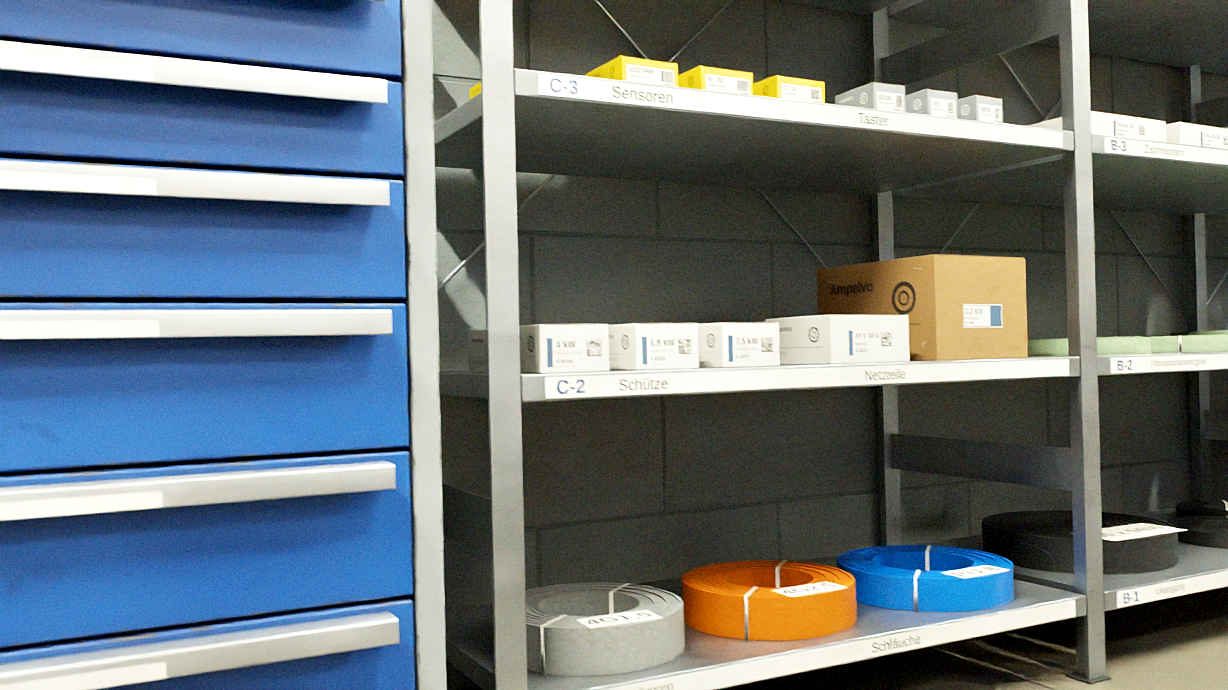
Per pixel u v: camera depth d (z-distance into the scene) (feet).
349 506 3.358
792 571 5.307
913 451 6.629
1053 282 7.746
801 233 6.679
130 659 2.956
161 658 2.993
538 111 4.281
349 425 3.363
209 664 3.052
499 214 3.964
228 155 3.207
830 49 6.815
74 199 3.011
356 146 3.389
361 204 3.284
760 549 6.491
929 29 7.219
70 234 3.004
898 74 6.689
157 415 3.102
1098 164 5.872
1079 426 5.516
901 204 7.072
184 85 3.052
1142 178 6.414
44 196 2.975
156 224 3.110
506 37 3.990
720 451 6.367
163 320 3.011
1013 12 5.864
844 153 5.363
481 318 5.672
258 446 3.233
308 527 3.298
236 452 3.203
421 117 3.491
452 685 5.561
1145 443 8.194
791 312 6.634
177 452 3.125
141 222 3.091
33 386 2.954
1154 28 7.270
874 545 6.912
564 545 5.876
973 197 7.069
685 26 6.306
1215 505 7.776
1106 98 8.055
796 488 6.626
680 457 6.236
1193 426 8.397
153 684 3.084
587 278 5.972
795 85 4.739
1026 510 7.572
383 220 3.426
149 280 3.098
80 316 2.913
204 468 3.159
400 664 3.426
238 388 3.209
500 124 3.972
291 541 3.273
